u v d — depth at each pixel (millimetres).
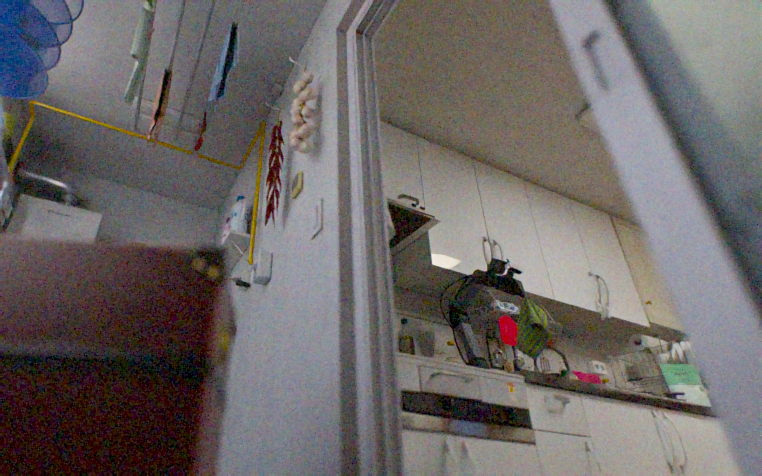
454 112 2303
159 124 1957
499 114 2301
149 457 492
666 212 493
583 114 2231
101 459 488
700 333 440
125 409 514
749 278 421
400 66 2070
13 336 546
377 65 2071
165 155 2709
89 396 519
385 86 2176
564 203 2824
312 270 1295
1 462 480
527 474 1354
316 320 1189
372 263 1130
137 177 2918
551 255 2505
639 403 1784
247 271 2030
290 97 2011
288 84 2105
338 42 1576
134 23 1937
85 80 2227
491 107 2263
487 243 2296
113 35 1994
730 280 427
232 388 1820
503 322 2087
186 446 500
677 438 1755
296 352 1269
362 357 1006
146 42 1791
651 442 1675
